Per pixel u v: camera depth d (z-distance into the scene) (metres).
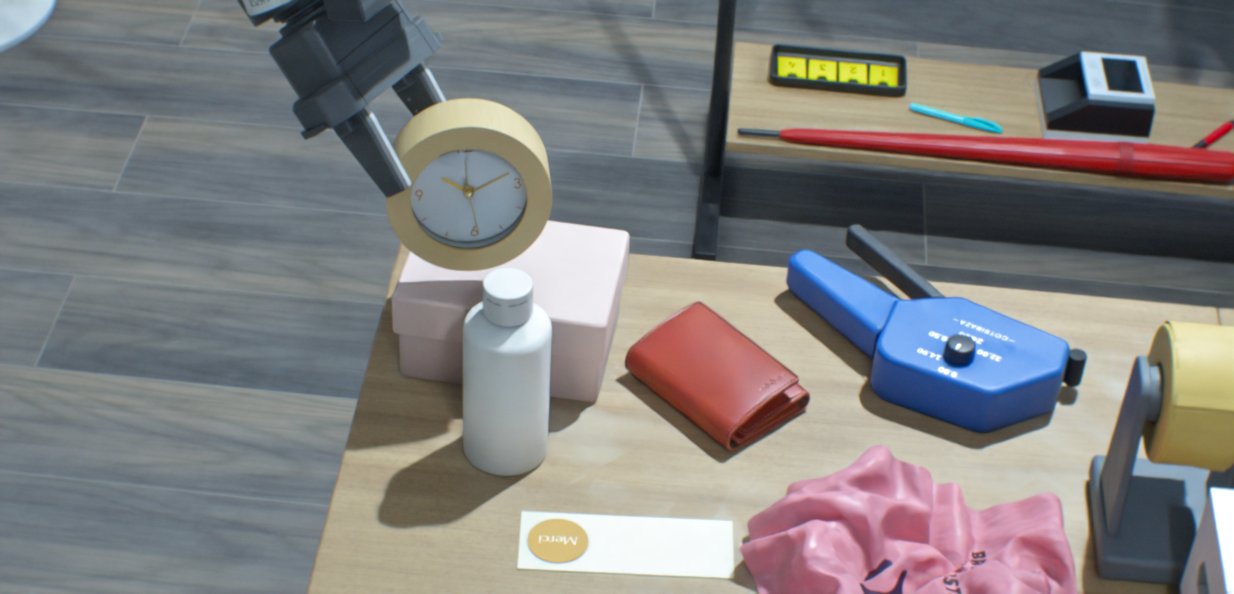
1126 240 3.189
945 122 3.092
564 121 3.364
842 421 1.520
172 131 3.304
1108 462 1.428
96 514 2.664
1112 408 1.542
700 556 1.412
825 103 3.116
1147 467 1.460
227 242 3.097
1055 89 3.109
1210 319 1.625
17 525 2.643
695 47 3.544
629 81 3.458
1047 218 3.222
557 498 1.450
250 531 2.655
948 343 1.507
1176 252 3.171
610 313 1.492
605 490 1.458
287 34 1.390
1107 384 1.562
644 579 1.395
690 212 3.196
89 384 2.850
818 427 1.515
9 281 3.009
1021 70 3.209
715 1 3.659
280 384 2.867
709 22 3.606
